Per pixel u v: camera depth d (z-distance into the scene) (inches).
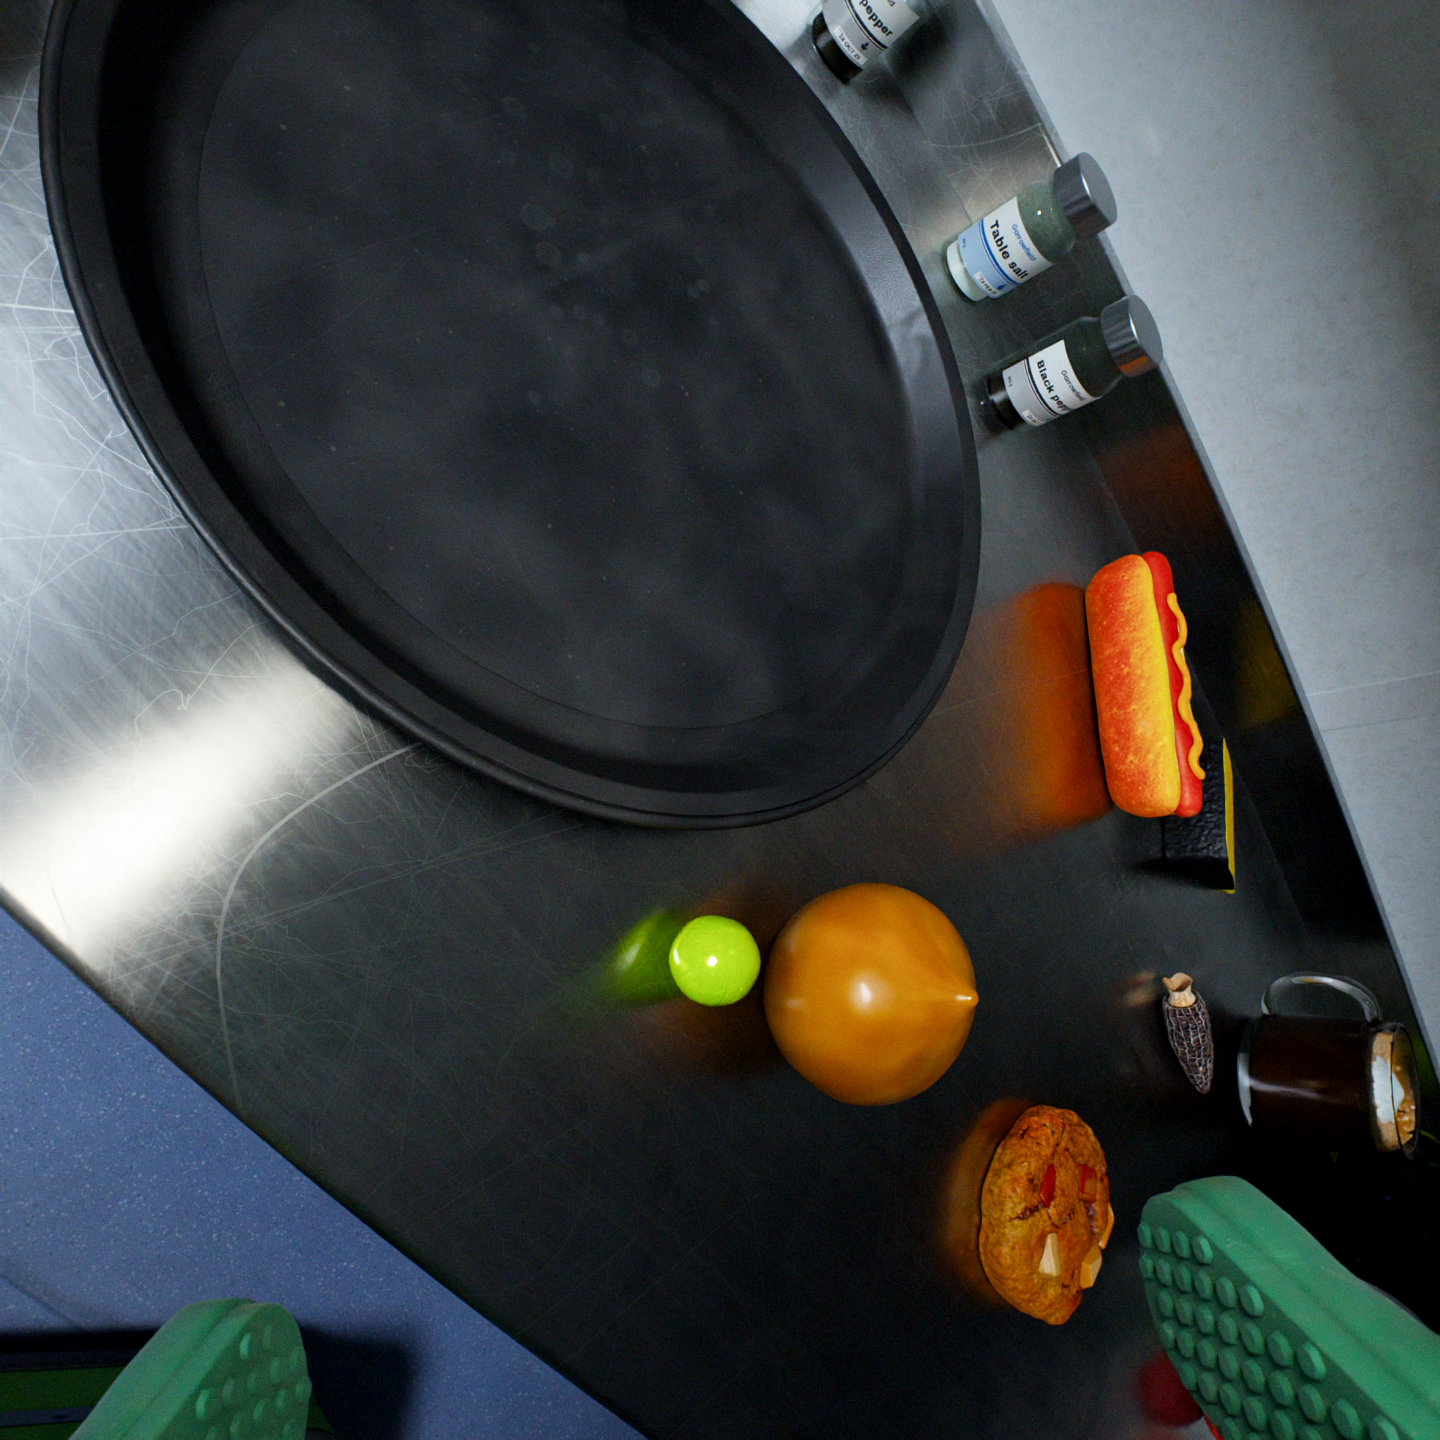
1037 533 18.09
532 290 10.25
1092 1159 14.09
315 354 8.33
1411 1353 2.44
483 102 10.19
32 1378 26.56
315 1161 7.29
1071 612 18.53
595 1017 9.40
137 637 7.05
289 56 8.57
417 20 9.72
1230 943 21.91
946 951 9.85
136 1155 33.14
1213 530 20.33
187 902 6.99
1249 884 23.53
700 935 9.63
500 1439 40.55
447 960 8.42
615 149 11.58
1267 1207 3.34
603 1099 9.28
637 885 10.05
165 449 6.58
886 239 14.71
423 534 8.84
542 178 10.63
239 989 7.14
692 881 10.58
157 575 7.22
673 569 11.02
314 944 7.62
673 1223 9.58
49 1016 32.06
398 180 9.24
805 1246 10.80
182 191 7.68
